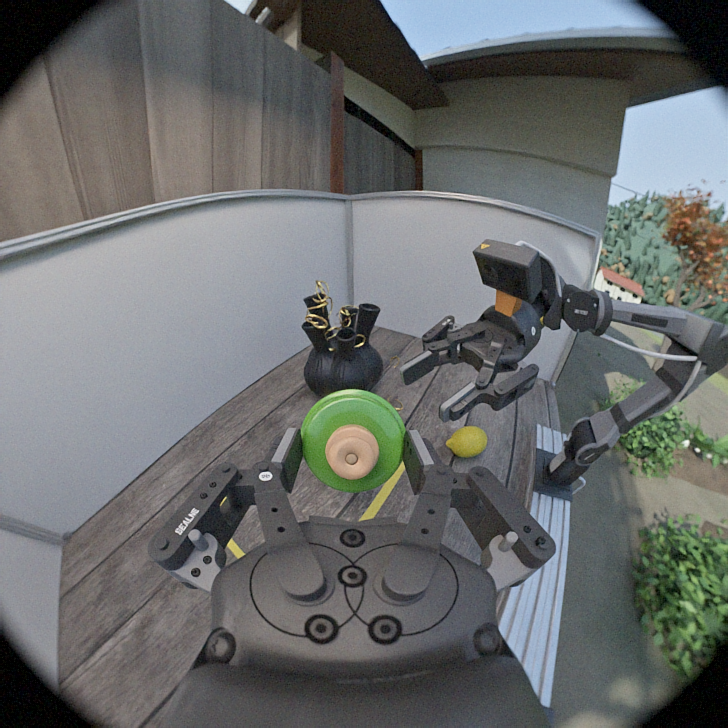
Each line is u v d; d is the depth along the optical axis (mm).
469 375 709
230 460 428
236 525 64
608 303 139
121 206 166
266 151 405
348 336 537
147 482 300
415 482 99
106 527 152
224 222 390
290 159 494
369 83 585
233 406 583
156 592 111
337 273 876
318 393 588
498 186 1305
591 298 149
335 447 101
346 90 536
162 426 388
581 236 347
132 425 298
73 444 143
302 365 763
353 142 841
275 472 80
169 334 372
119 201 156
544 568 163
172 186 248
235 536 274
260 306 615
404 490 395
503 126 811
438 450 475
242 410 572
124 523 185
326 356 557
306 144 498
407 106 980
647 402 132
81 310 147
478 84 608
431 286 781
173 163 212
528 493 323
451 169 1444
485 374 175
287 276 664
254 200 428
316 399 623
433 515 56
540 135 683
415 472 101
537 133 686
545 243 447
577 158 617
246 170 398
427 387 664
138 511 227
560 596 109
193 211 299
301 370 738
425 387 664
